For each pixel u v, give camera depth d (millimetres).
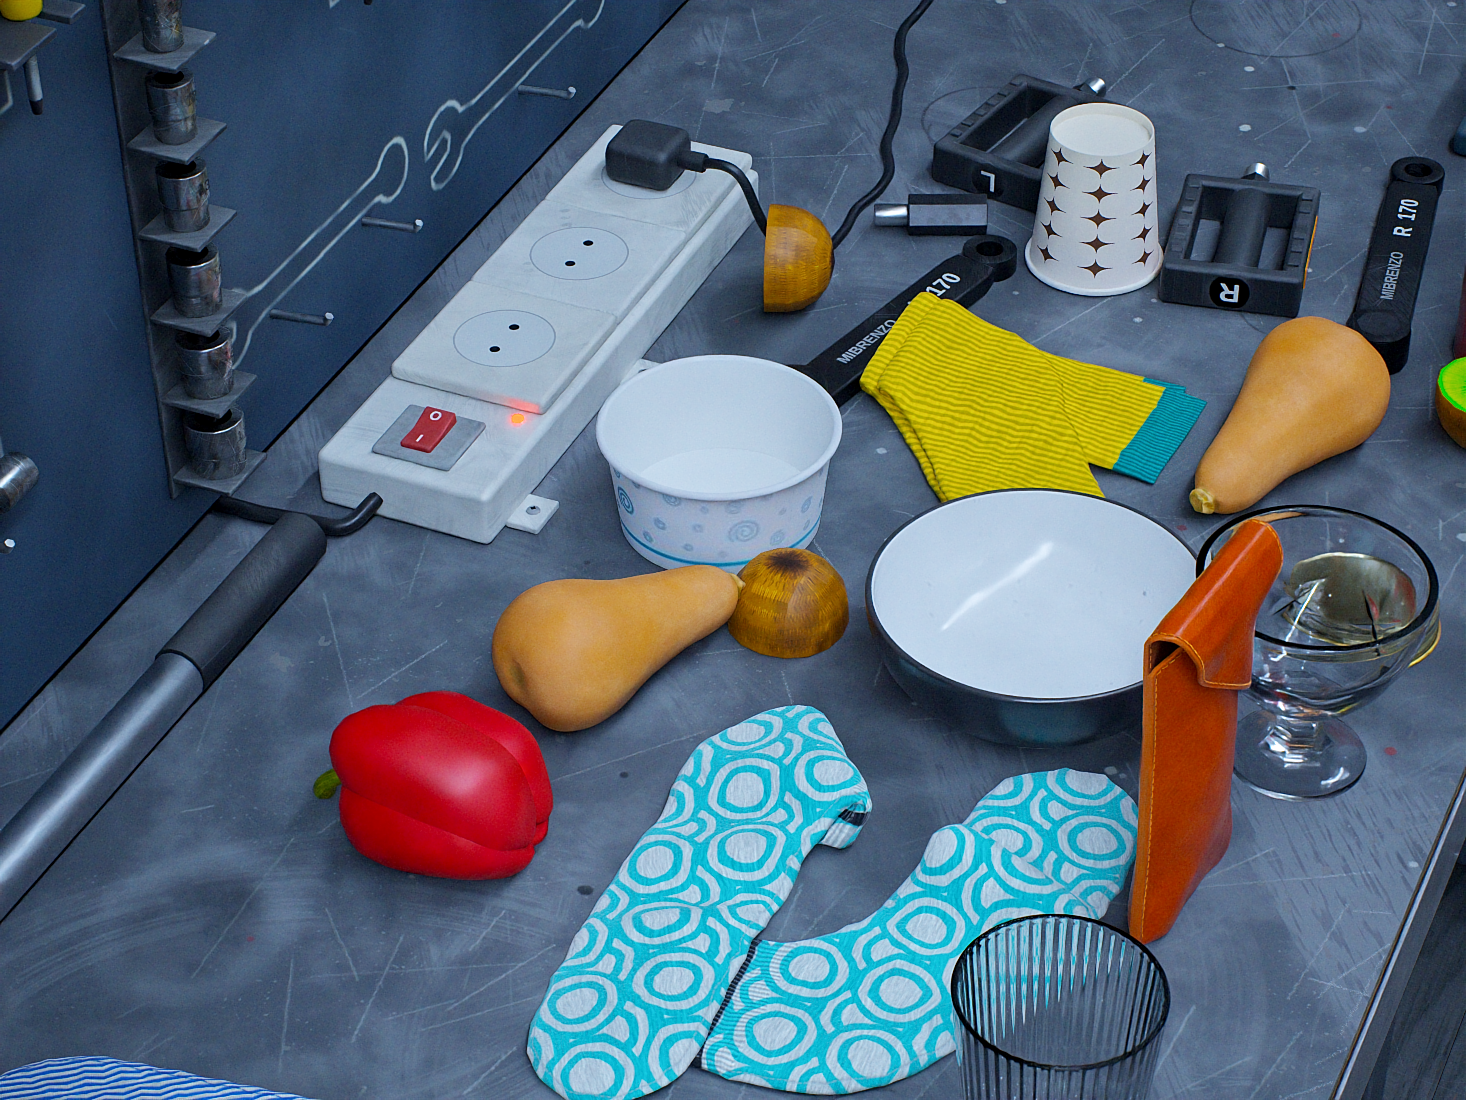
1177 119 1895
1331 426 1598
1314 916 1385
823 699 1499
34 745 1481
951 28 1982
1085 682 1488
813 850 1420
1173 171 1851
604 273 1704
